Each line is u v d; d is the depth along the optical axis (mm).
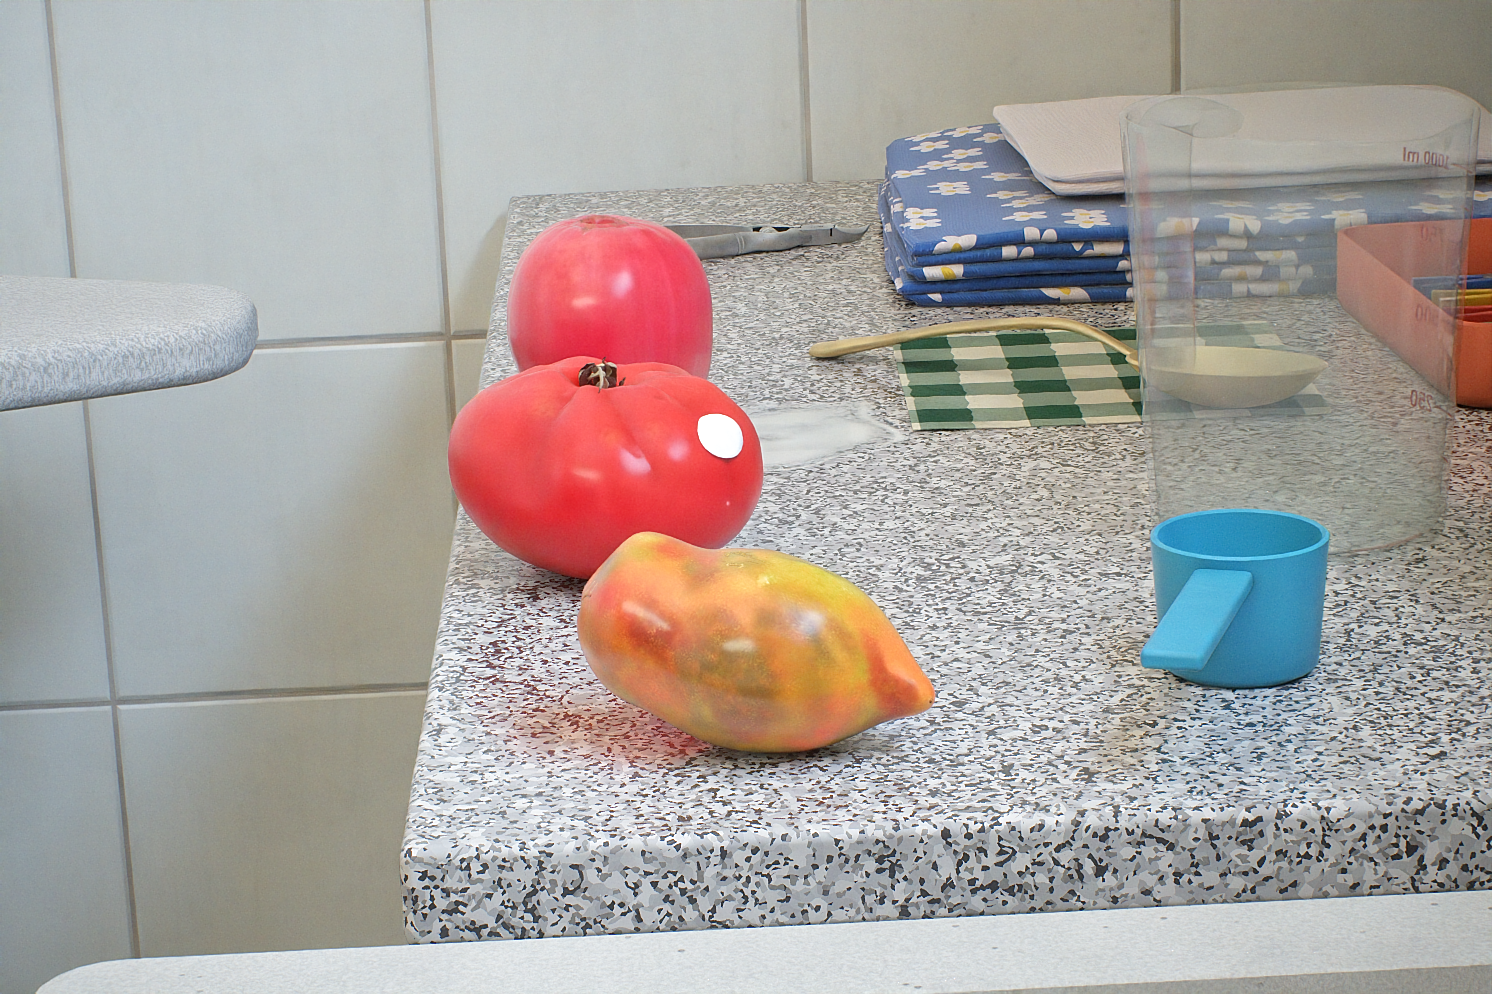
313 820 1978
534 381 1174
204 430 1914
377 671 1955
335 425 1916
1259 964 851
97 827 1974
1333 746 997
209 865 1983
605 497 1136
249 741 1964
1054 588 1153
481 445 1160
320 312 1899
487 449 1158
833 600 991
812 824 955
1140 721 1024
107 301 1653
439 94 1869
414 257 1893
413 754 1969
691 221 1780
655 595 994
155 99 1864
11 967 1996
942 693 1056
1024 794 970
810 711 985
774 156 1885
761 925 958
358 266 1893
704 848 951
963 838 952
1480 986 850
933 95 1879
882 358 1476
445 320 1903
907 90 1877
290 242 1888
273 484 1924
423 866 949
